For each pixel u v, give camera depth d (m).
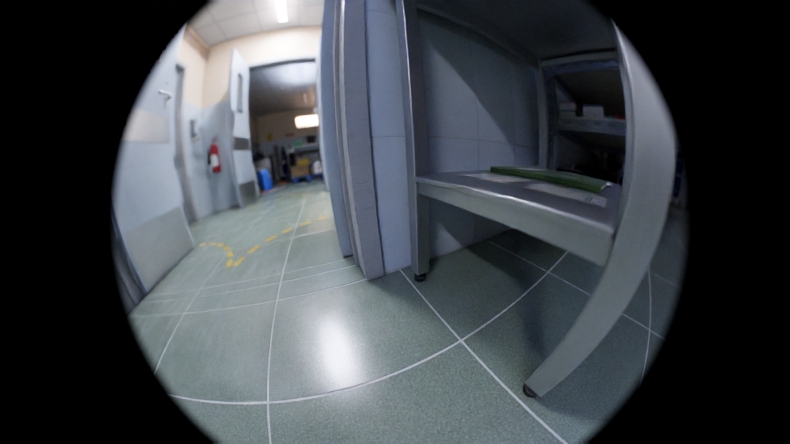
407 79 0.325
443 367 0.260
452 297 0.437
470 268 0.547
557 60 0.408
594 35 0.172
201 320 0.284
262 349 0.269
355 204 0.445
